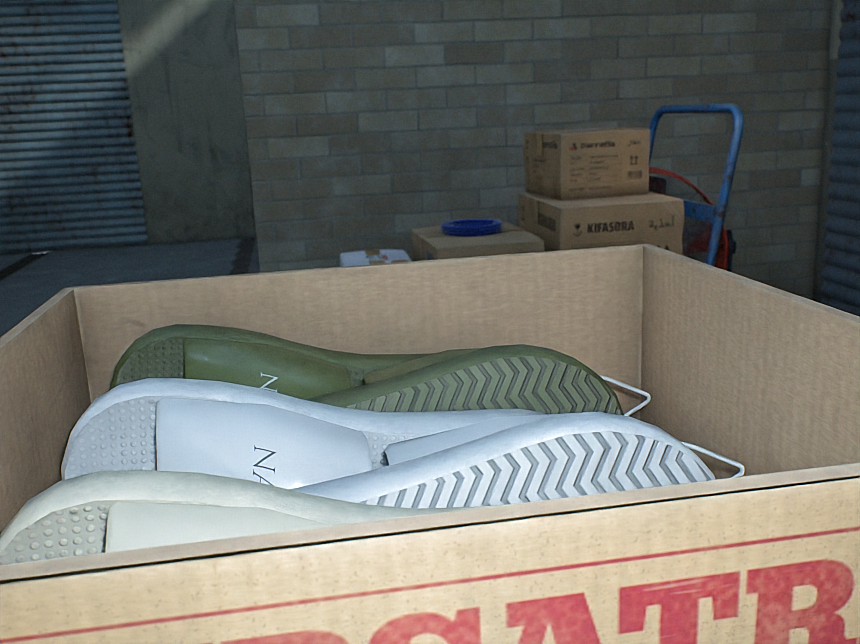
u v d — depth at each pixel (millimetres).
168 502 317
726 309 507
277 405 444
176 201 7269
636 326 635
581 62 3560
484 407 491
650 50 3596
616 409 514
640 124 3665
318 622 216
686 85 3658
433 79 3478
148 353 545
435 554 217
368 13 3376
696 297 544
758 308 472
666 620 233
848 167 3660
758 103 3730
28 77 6848
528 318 620
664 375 603
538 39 3509
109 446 432
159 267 6154
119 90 6983
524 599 224
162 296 573
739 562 232
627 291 627
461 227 2540
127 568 214
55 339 511
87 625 206
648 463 382
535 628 226
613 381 568
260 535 217
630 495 229
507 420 397
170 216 7290
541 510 223
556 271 615
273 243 3530
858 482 233
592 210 2413
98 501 311
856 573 240
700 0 3580
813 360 425
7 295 5382
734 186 3804
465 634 223
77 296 564
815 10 3672
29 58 6814
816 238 3931
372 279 594
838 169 3723
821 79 3751
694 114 3694
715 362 526
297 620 215
